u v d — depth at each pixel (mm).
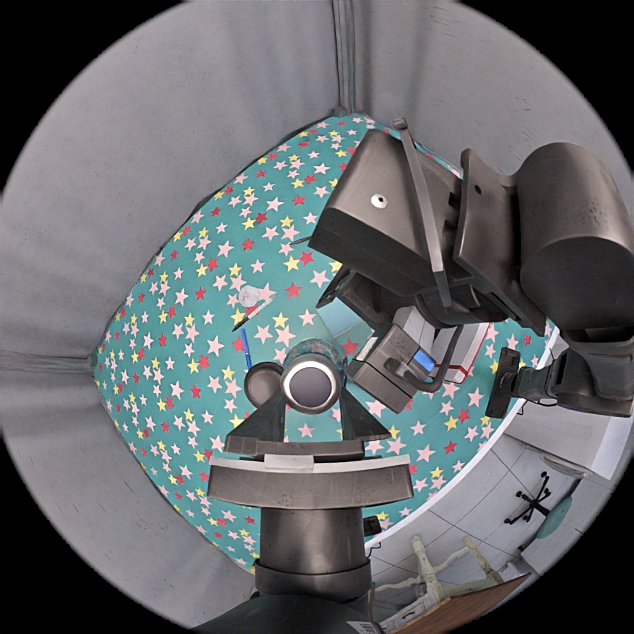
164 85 212
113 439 473
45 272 249
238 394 504
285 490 80
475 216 66
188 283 566
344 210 72
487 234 66
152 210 475
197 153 449
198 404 508
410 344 127
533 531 721
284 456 90
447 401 458
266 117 507
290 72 394
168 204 508
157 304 568
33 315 252
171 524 385
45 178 130
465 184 68
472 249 64
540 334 75
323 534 66
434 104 403
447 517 988
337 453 92
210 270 565
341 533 68
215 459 90
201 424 499
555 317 66
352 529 72
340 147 603
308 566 52
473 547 743
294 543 62
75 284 368
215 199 609
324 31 271
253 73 336
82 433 355
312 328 515
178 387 520
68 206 236
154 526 329
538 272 53
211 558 358
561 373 167
